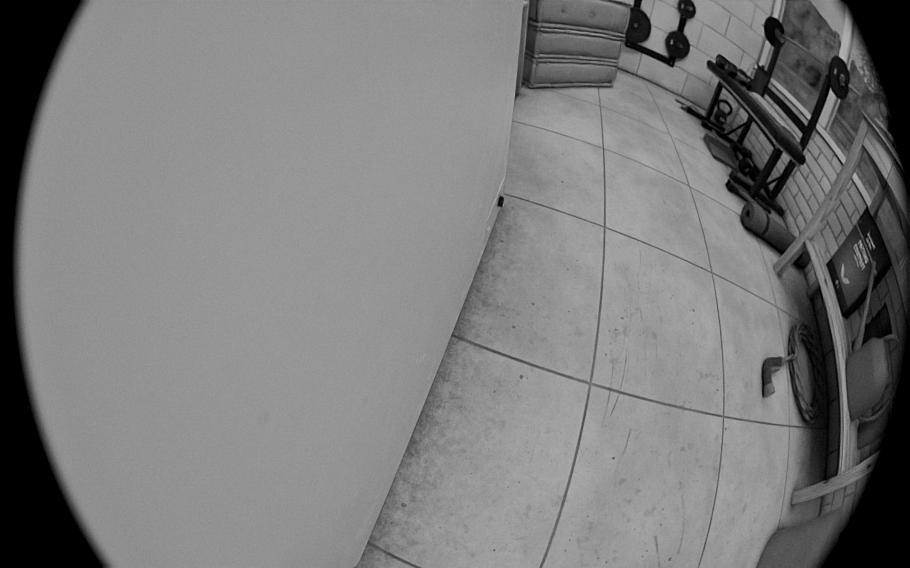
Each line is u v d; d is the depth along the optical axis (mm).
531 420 506
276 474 119
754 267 702
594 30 1122
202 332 71
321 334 150
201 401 70
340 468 205
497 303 650
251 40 58
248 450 97
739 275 683
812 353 440
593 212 816
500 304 649
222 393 82
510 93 485
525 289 670
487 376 559
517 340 601
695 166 1033
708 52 1233
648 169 970
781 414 390
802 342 496
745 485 323
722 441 415
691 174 988
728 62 887
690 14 1092
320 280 139
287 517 129
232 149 69
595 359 571
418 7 138
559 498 416
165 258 52
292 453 135
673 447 438
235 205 77
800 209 727
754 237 791
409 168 204
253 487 99
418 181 226
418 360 372
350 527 252
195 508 56
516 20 372
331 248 142
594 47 1202
